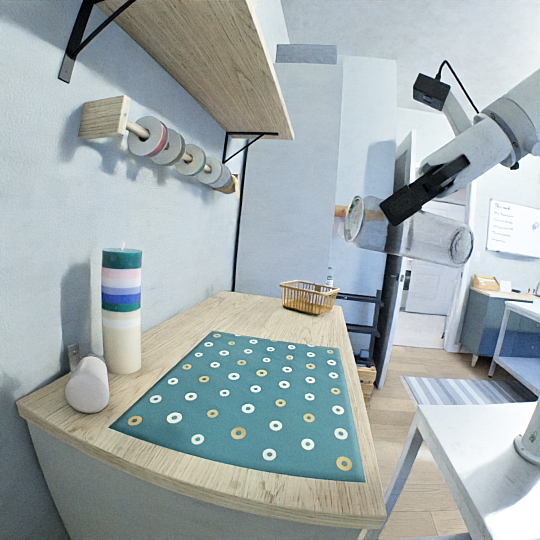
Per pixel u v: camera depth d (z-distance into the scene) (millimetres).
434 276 4676
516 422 477
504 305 2391
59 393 326
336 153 1166
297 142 1192
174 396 384
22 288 312
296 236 1229
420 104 2649
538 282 2667
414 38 1631
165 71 558
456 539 528
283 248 1244
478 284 2679
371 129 2084
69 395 287
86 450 257
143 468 241
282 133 961
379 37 1725
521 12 994
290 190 1216
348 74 2067
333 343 667
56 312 377
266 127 915
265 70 547
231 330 696
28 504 274
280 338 675
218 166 740
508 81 1739
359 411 386
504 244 2724
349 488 238
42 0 225
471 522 275
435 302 4699
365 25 1621
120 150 479
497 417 510
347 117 2109
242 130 964
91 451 255
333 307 1028
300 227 1223
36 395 305
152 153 466
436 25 1420
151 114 548
